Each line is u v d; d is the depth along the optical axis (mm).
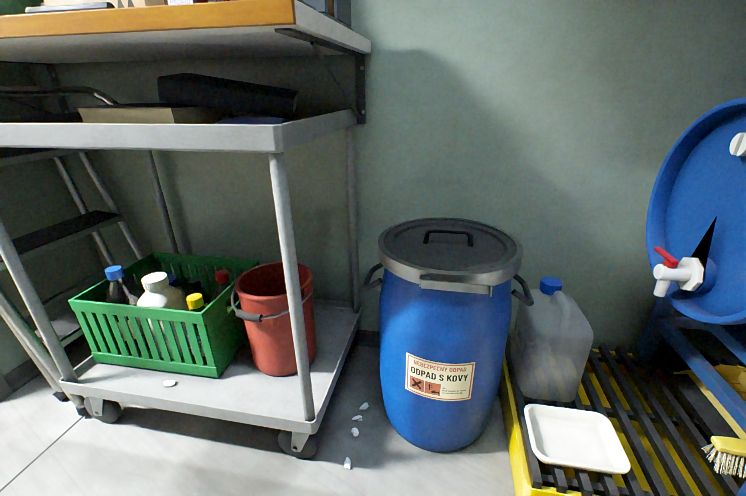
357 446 897
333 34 589
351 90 915
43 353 906
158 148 546
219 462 862
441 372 744
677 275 693
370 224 1061
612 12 753
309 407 738
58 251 1176
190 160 1085
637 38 763
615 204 910
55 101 1087
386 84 894
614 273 984
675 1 726
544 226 967
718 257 663
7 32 519
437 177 966
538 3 770
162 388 863
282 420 758
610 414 869
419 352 742
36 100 1082
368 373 1126
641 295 995
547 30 787
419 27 830
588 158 877
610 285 1000
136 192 1170
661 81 786
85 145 567
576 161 885
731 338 708
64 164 1096
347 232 1086
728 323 595
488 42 817
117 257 1305
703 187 715
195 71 970
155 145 544
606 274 989
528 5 775
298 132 563
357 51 802
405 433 881
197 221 1172
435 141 928
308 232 1111
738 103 598
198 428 949
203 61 955
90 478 828
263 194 1086
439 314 698
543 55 807
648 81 790
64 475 835
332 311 1153
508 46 813
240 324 970
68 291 1074
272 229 1131
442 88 874
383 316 805
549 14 774
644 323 1028
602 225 937
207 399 831
